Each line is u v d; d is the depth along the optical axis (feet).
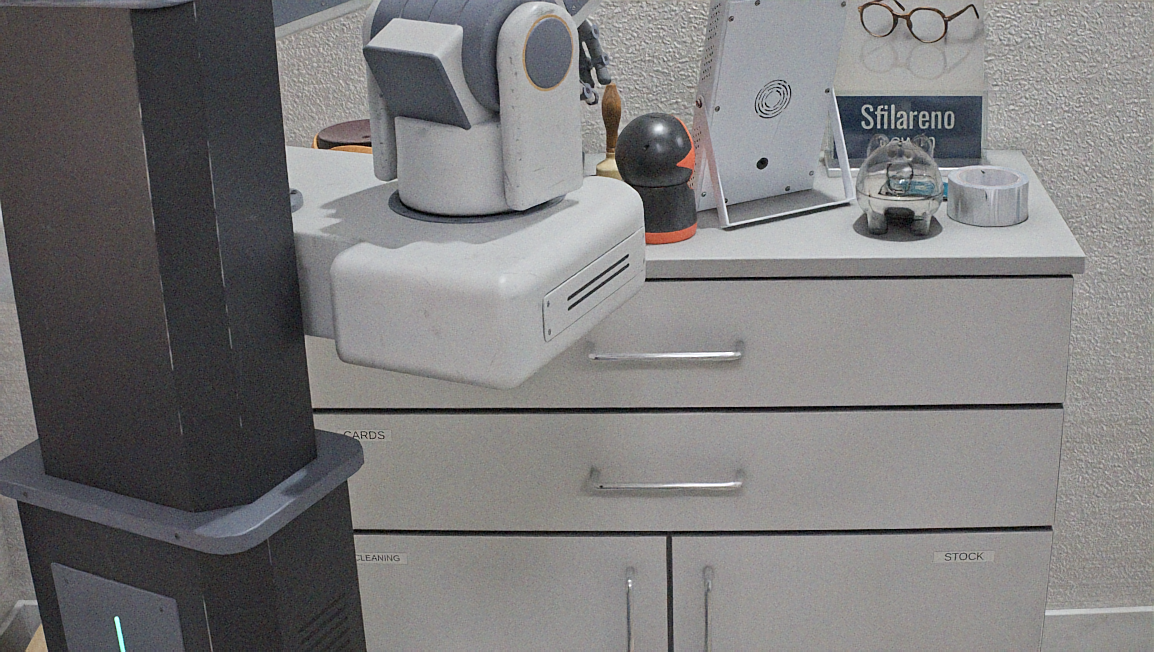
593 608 7.072
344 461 4.357
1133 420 8.137
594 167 7.679
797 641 7.040
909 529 6.837
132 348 4.012
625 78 7.772
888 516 6.787
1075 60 7.521
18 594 9.160
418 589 7.120
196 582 4.083
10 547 9.049
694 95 7.770
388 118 4.568
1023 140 7.686
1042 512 6.717
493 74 4.227
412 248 4.187
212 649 4.147
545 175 4.345
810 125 6.985
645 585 7.007
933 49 7.289
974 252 6.360
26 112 3.922
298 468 4.311
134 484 4.178
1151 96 7.541
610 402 6.719
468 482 6.910
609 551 6.964
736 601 6.995
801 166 7.100
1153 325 7.947
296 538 4.203
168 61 3.723
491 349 3.996
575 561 6.997
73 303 4.061
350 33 7.817
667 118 6.545
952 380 6.546
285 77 7.924
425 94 4.292
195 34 3.722
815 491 6.776
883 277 6.432
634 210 4.502
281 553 4.151
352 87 7.912
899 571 6.874
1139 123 7.594
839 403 6.627
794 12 6.584
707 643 6.936
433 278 4.026
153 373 4.005
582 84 6.249
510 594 7.085
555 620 7.111
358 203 4.574
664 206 6.560
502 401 6.763
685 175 6.552
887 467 6.708
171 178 3.815
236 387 4.034
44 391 4.229
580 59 6.383
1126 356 8.019
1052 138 7.667
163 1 3.633
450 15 4.255
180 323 3.937
